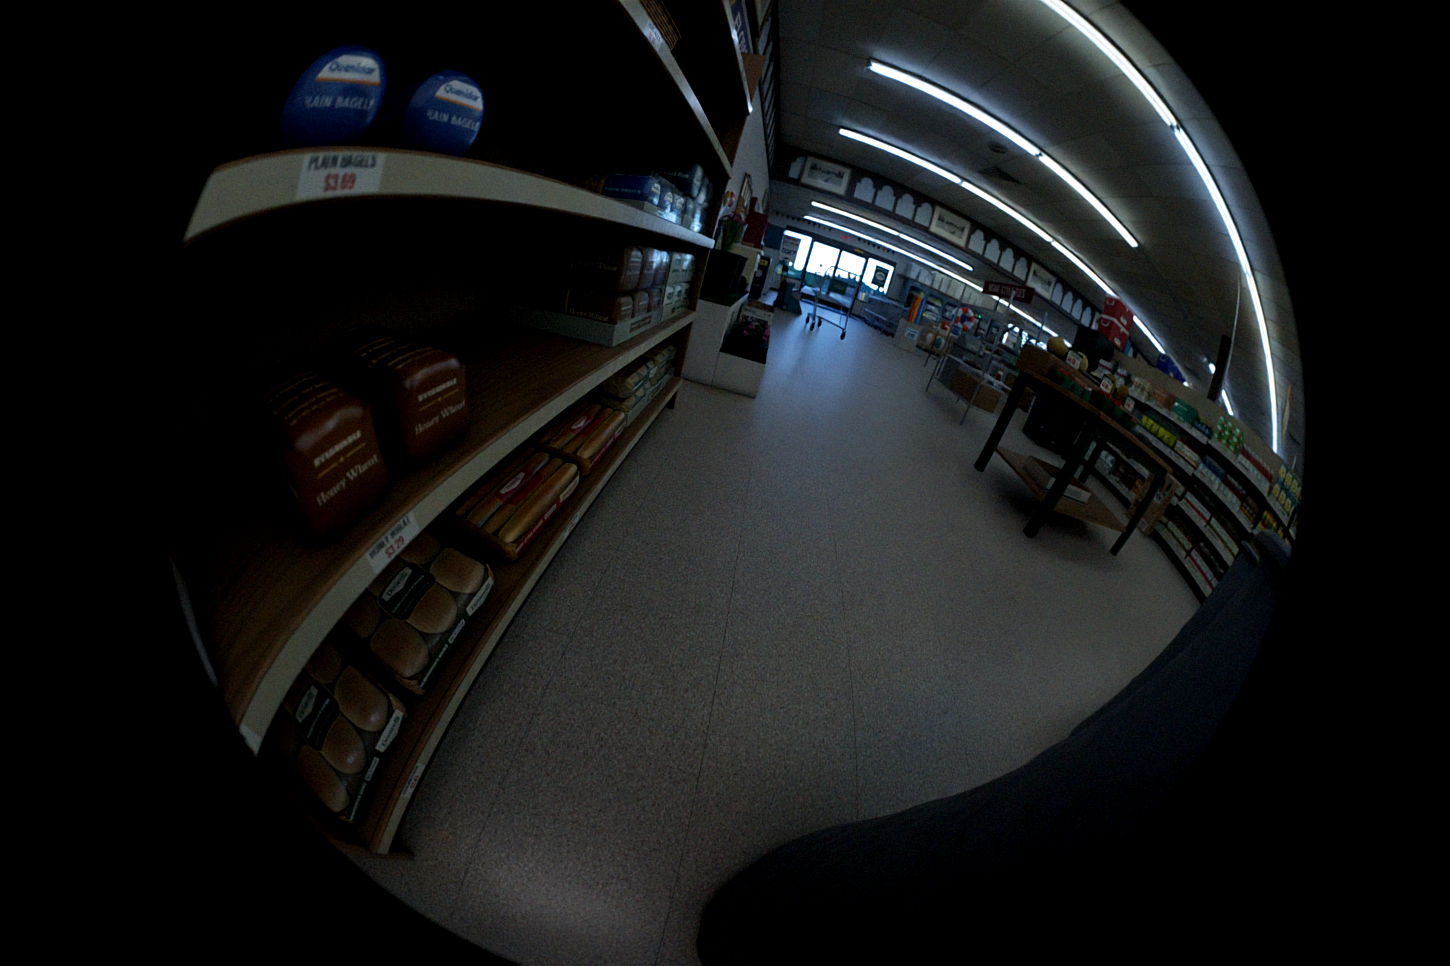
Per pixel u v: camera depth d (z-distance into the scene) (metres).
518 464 0.683
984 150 3.200
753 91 1.003
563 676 0.514
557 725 0.423
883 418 2.332
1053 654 0.692
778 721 0.535
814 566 0.961
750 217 5.360
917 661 0.699
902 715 0.557
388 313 0.467
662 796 0.359
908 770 0.429
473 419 0.392
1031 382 1.696
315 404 0.153
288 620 0.082
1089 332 3.400
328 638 0.200
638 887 0.184
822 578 0.924
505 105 0.488
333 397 0.171
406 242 0.444
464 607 0.382
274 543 0.113
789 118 4.810
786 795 0.390
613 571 0.781
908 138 4.023
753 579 0.872
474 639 0.387
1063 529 1.518
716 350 1.922
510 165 0.628
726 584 0.837
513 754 0.340
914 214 6.518
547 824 0.248
